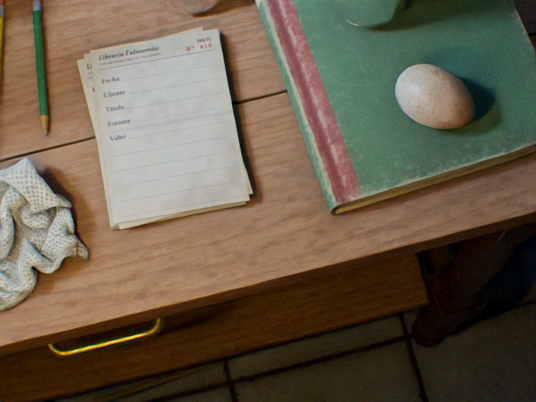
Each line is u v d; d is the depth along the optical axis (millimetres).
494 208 866
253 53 911
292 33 889
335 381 1646
